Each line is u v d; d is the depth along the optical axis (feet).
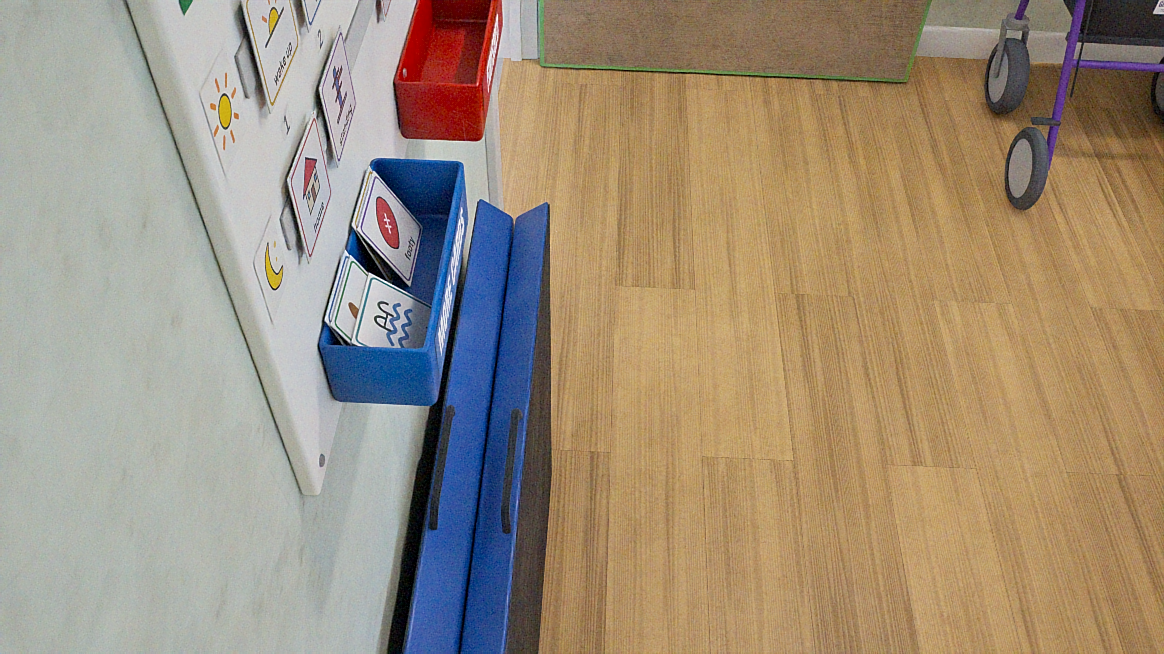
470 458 3.744
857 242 7.758
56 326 1.205
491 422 3.881
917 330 7.165
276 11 1.757
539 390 4.429
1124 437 6.570
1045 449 6.496
